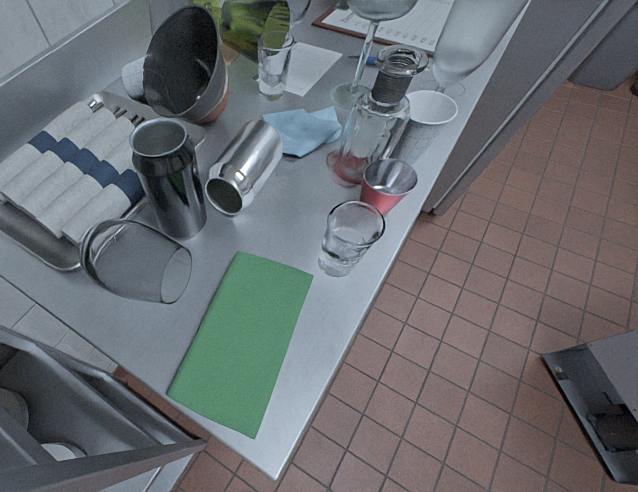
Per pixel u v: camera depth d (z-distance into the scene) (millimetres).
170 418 1090
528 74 850
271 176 395
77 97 479
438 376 1091
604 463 944
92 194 358
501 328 1149
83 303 331
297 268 331
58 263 341
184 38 388
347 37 528
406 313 1202
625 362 848
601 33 729
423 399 1059
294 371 283
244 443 259
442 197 1281
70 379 613
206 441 1048
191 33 381
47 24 415
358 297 311
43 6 402
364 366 1123
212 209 377
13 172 380
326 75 483
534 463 955
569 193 1401
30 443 249
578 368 1047
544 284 1214
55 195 360
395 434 1019
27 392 608
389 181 356
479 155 1081
